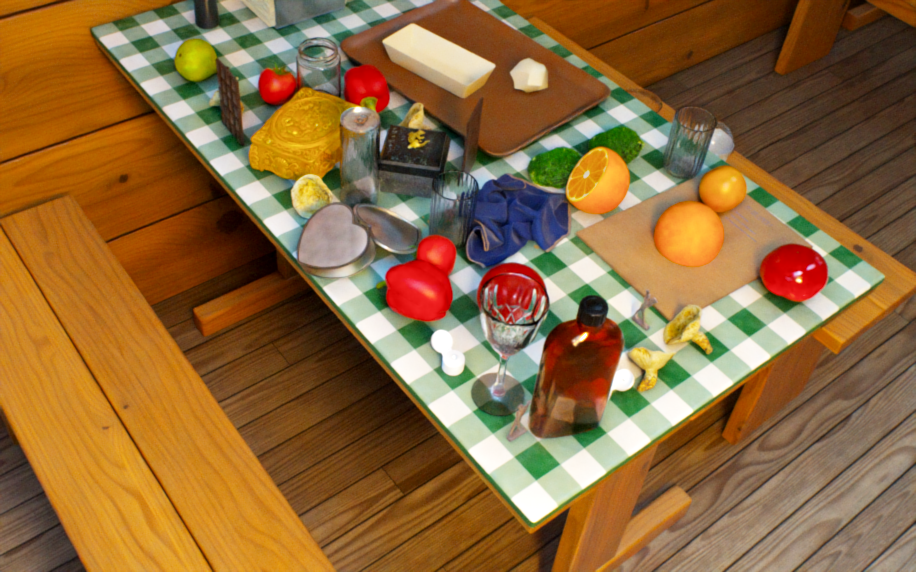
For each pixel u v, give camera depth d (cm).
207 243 225.9
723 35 318.7
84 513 138.6
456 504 196.1
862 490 206.5
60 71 176.1
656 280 139.0
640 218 148.2
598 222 146.8
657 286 138.2
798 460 210.6
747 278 140.9
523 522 113.3
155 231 213.6
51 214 180.6
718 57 322.6
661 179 156.0
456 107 164.4
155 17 176.9
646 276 139.4
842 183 280.4
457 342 128.4
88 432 148.1
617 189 142.6
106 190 198.5
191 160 207.9
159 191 207.5
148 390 154.5
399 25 180.0
